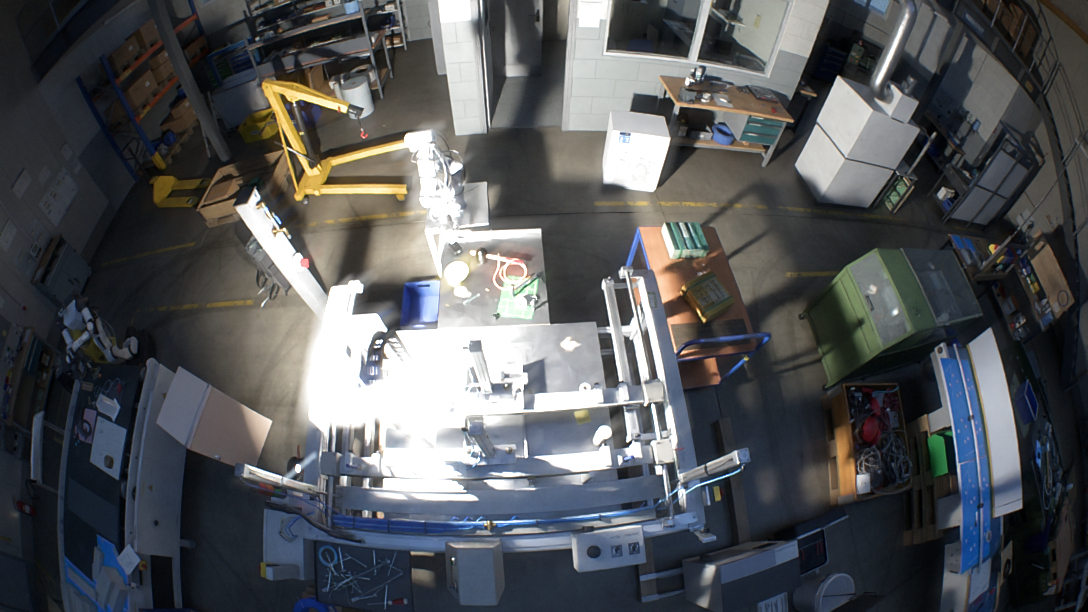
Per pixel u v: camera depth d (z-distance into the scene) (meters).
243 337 3.066
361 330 2.305
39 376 2.092
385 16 5.881
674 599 2.086
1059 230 2.784
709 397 2.897
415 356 2.258
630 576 2.200
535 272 2.588
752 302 3.369
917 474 2.207
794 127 4.876
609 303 2.136
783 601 1.523
